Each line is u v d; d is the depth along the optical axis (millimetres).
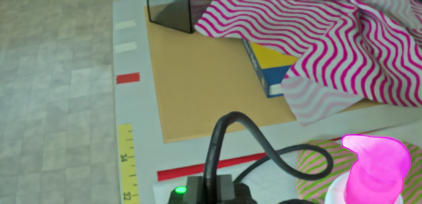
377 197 225
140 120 488
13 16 2439
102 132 1703
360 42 529
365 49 524
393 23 550
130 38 608
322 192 375
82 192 1489
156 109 500
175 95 516
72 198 1470
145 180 426
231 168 433
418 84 506
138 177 429
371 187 227
